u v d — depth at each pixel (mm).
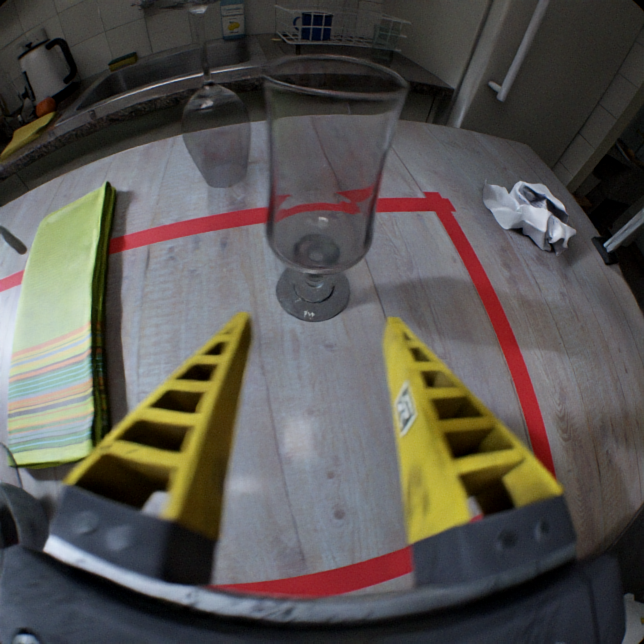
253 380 225
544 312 278
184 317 242
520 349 255
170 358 226
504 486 53
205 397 62
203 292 254
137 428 54
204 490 50
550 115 495
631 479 189
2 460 155
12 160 304
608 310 296
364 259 282
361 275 274
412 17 480
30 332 206
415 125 429
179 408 69
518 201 354
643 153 1203
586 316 284
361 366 236
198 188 313
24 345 199
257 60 447
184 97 386
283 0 521
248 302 253
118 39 456
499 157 423
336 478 198
